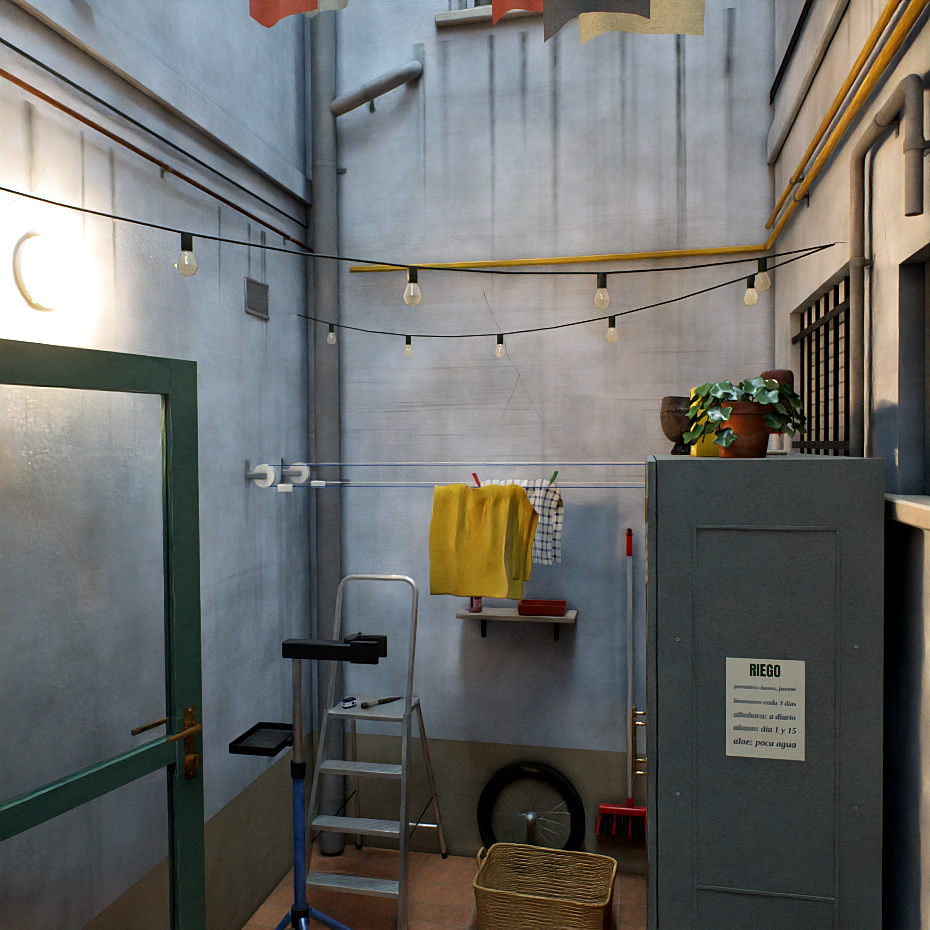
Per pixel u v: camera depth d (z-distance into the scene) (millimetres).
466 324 3553
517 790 3552
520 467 3518
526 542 2935
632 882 3386
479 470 3556
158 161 2515
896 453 1694
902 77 1643
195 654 2316
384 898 3281
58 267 2012
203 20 2834
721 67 3306
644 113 3374
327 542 3579
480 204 3528
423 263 3588
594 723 3476
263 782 3260
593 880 3141
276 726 2772
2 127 1942
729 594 1637
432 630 3618
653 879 1683
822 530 1597
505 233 3508
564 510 3482
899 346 1679
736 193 3305
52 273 2008
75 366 1962
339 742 3620
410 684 3200
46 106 2086
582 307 3446
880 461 1572
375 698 3379
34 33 2044
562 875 3178
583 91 3424
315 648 2591
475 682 3582
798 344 2940
